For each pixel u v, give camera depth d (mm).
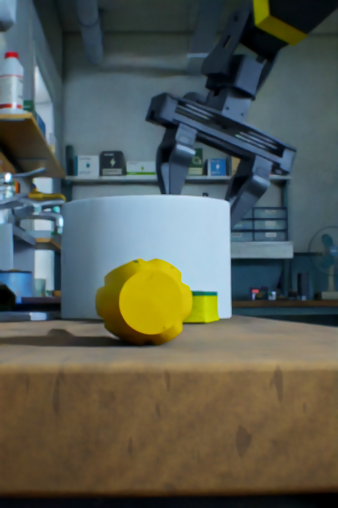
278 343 354
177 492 248
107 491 247
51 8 5630
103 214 820
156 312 335
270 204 6509
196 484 248
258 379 250
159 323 336
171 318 336
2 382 247
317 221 6516
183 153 887
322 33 6578
